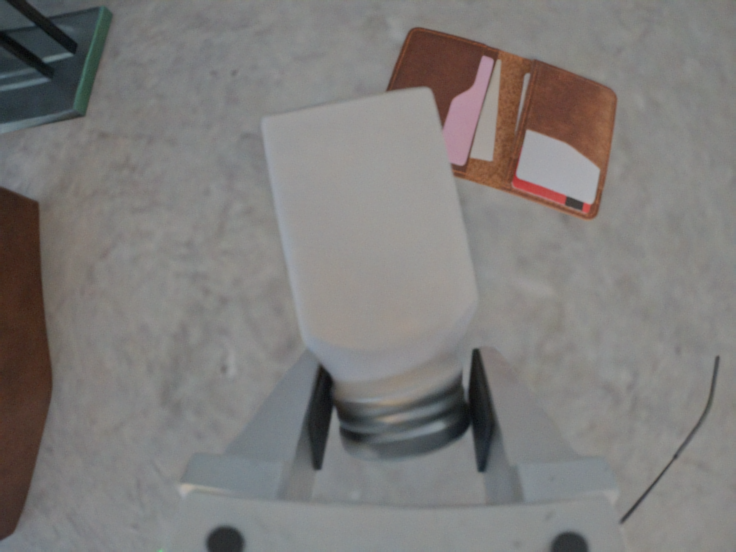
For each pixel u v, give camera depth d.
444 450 0.191
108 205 0.216
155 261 0.211
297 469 0.095
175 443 0.203
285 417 0.103
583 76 0.196
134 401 0.207
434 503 0.189
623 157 0.191
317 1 0.213
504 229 0.195
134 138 0.218
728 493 0.173
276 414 0.104
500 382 0.113
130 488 0.204
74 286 0.216
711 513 0.173
